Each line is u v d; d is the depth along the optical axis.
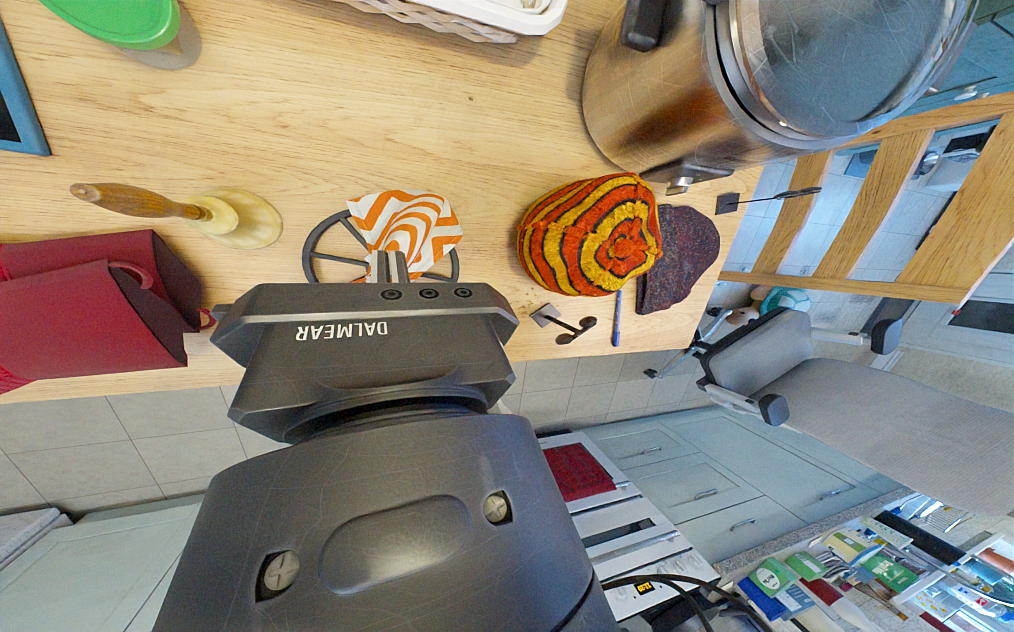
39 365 0.240
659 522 1.103
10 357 0.232
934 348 2.349
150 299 0.254
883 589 1.311
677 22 0.215
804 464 1.501
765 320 1.127
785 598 0.991
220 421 1.111
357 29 0.265
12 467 0.970
